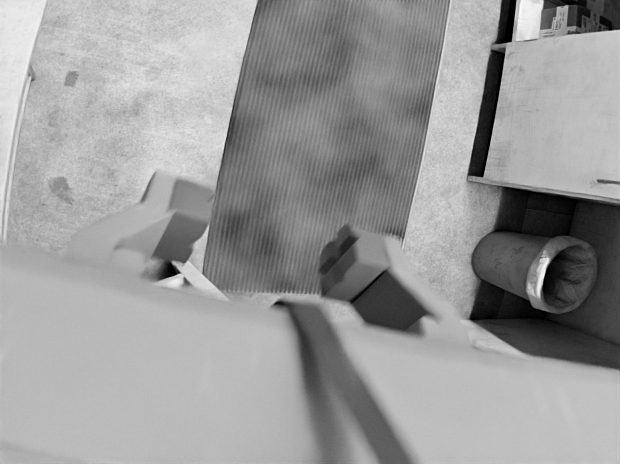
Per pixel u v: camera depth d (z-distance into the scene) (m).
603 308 1.732
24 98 1.033
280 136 1.390
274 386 0.079
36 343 0.066
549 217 1.845
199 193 0.123
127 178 1.270
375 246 0.137
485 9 1.547
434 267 1.688
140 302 0.080
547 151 1.351
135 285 0.083
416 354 0.097
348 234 0.139
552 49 1.335
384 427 0.072
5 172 0.496
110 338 0.072
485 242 1.707
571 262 1.600
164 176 0.122
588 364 1.413
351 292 0.138
